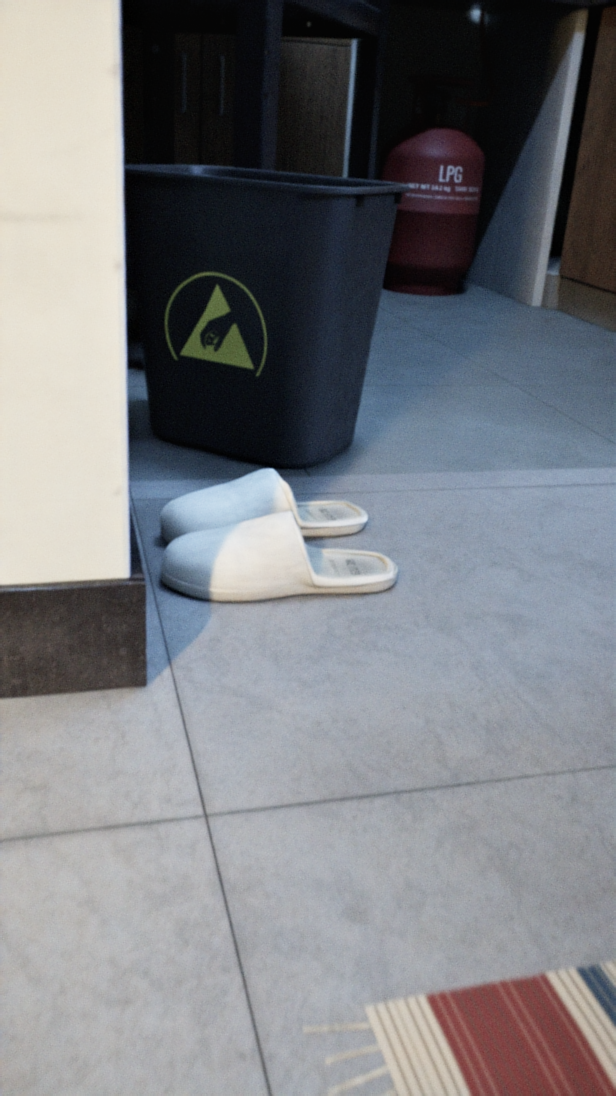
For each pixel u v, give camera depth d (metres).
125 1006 0.505
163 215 1.231
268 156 1.554
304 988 0.523
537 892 0.601
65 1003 0.505
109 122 0.616
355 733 0.747
